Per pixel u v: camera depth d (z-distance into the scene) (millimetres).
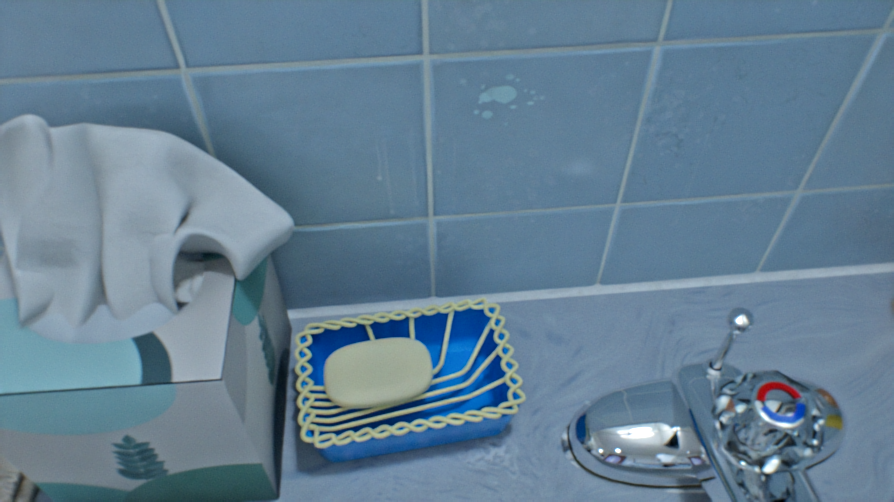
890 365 445
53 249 303
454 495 393
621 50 339
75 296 312
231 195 338
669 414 394
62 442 322
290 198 392
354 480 399
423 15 316
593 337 459
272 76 331
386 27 318
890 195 439
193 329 311
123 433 320
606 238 444
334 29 316
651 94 361
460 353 447
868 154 409
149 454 337
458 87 346
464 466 404
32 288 309
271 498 390
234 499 387
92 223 302
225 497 384
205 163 330
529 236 436
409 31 320
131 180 306
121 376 296
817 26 339
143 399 300
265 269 388
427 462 406
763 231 454
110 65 319
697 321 467
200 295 322
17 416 303
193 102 339
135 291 316
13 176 306
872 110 383
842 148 403
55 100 331
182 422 317
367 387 389
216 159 367
